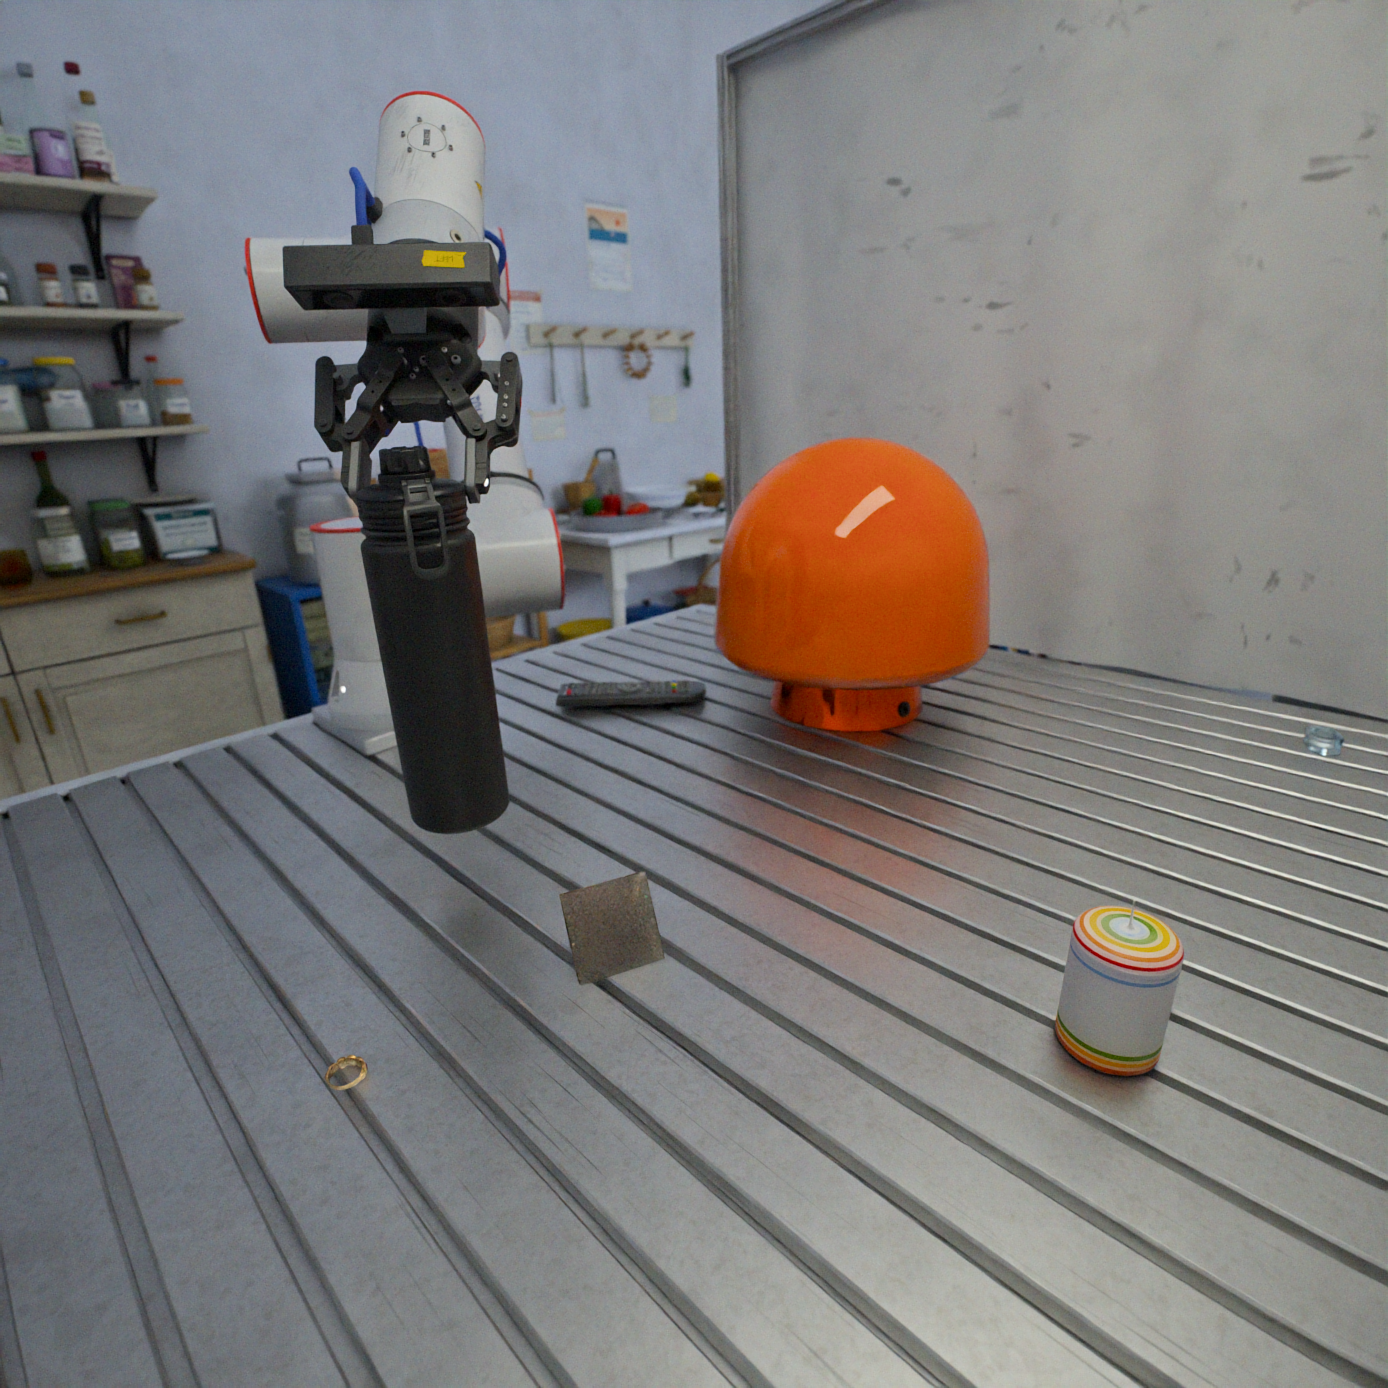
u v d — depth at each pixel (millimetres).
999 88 903
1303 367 779
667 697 911
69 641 1845
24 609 1774
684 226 3216
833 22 999
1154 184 823
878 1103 388
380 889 608
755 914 540
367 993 479
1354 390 753
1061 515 978
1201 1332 283
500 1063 423
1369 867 555
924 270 1023
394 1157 383
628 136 2944
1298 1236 321
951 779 716
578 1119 387
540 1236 331
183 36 1998
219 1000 477
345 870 614
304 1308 306
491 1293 321
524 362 2875
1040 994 453
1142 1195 335
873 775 734
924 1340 286
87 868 630
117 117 1949
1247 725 802
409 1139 379
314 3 2174
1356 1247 307
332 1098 404
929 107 965
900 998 456
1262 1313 290
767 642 772
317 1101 403
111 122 1944
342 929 542
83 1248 331
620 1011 457
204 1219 343
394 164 542
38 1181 362
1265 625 864
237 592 2071
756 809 680
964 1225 327
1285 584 841
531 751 817
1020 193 917
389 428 539
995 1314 294
